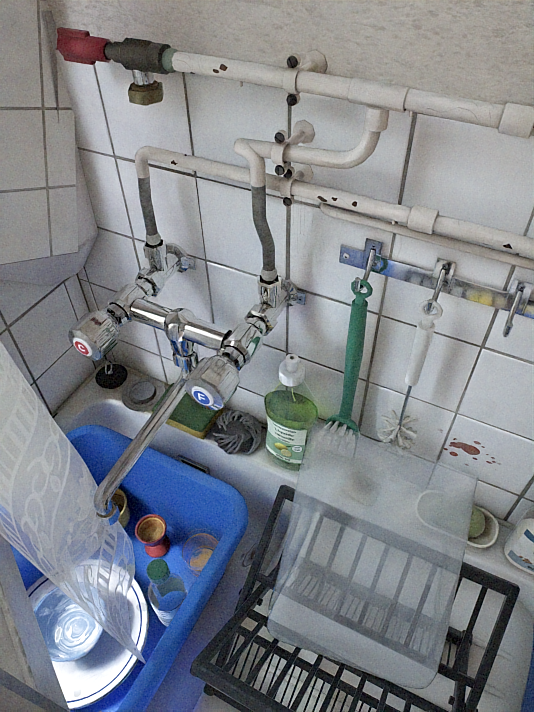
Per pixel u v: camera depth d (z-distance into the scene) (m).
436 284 0.504
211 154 0.539
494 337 0.526
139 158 0.537
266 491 0.824
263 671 0.651
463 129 0.411
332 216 0.503
